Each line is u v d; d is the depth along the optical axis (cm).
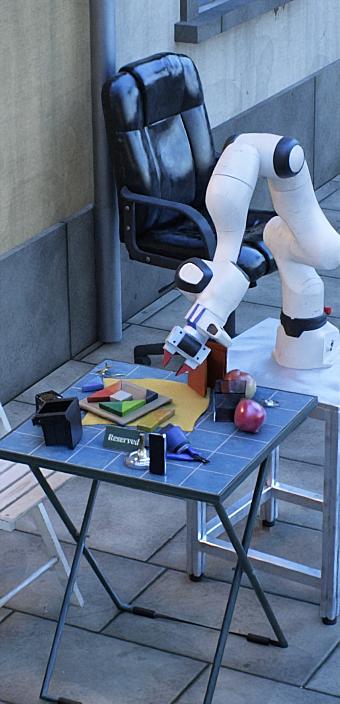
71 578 467.2
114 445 433.2
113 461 427.2
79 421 437.1
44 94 626.1
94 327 680.6
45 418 430.1
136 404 449.7
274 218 490.2
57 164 642.1
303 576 495.1
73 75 641.3
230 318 649.8
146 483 417.9
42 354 649.4
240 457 428.5
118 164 625.3
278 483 544.2
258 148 458.1
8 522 456.8
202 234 608.3
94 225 667.3
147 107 629.0
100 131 647.5
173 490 415.3
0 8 592.0
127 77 623.1
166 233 632.4
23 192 624.9
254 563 503.6
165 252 626.9
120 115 619.7
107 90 619.4
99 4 630.0
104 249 664.2
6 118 607.1
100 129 647.2
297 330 489.3
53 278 647.2
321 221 477.1
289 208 474.0
